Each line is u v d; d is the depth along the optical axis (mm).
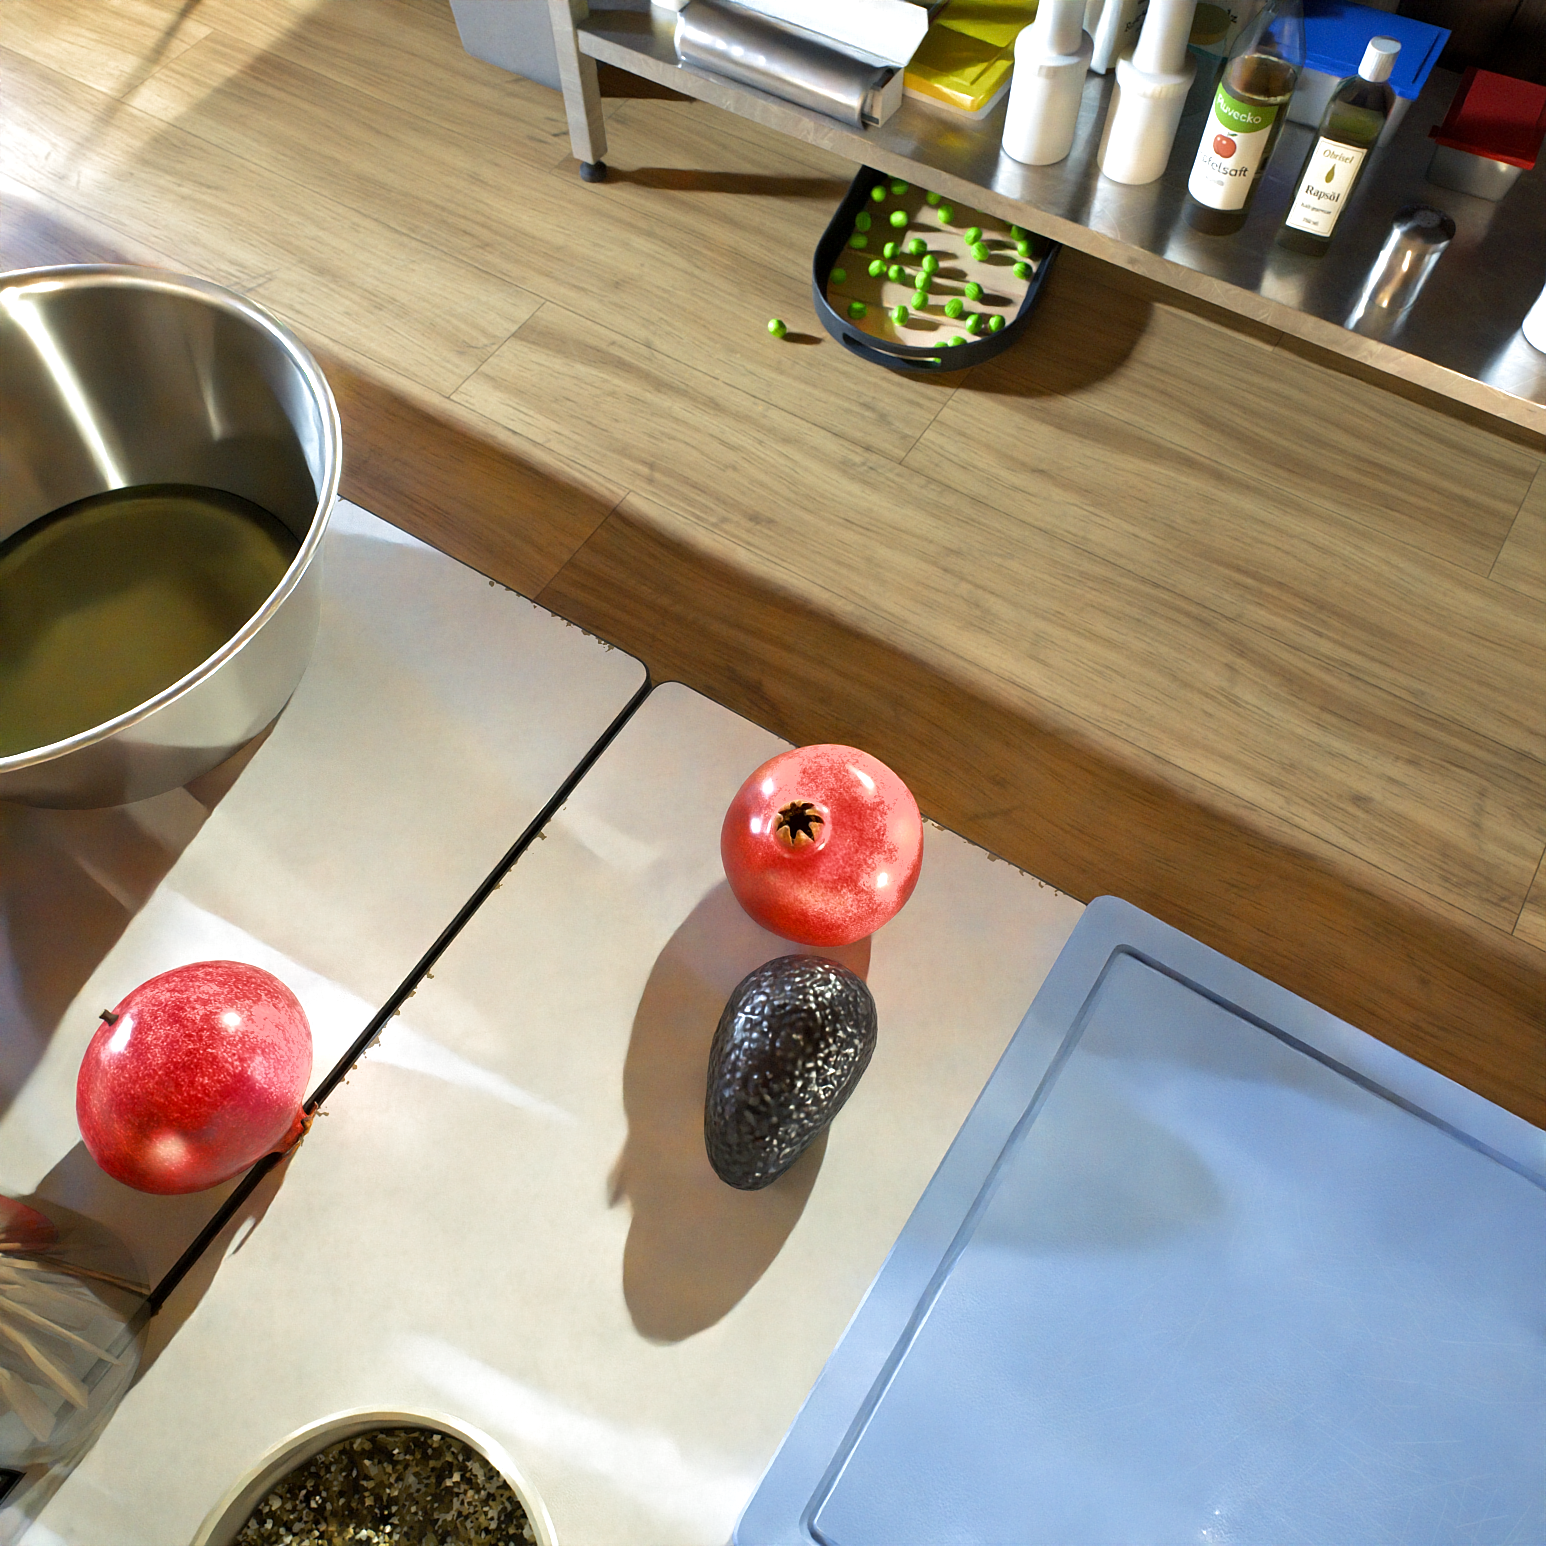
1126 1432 504
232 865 649
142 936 631
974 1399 510
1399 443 1741
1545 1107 1312
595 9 1823
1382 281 1492
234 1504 470
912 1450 502
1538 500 1691
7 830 661
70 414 721
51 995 618
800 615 1619
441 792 668
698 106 2111
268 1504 486
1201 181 1528
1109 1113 564
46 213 2006
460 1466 491
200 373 701
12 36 2231
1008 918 630
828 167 2033
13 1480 524
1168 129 1563
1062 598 1626
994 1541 487
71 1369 528
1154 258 1569
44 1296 515
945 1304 527
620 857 648
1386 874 1438
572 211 1991
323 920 634
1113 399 1787
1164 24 1463
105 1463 522
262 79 2162
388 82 2153
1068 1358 517
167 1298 551
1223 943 1401
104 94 2149
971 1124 562
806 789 576
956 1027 604
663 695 694
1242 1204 545
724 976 617
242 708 628
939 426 1768
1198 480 1715
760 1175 540
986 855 646
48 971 623
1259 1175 550
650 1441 523
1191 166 1642
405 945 627
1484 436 1745
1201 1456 500
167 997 526
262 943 629
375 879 644
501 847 652
